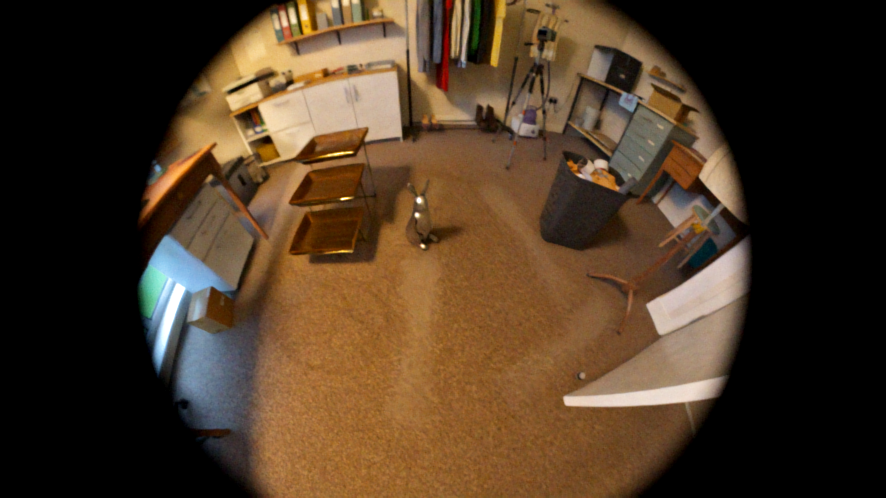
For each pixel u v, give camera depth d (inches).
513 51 59.23
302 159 36.20
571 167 34.86
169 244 19.09
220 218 30.61
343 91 52.50
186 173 18.15
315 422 24.73
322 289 38.72
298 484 17.80
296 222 49.28
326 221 44.34
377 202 53.35
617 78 51.90
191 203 22.39
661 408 23.78
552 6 38.29
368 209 47.56
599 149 88.75
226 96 39.28
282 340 31.97
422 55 47.92
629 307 32.80
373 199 54.05
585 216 37.14
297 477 18.51
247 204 53.80
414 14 44.58
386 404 27.93
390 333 34.75
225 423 20.41
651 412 23.85
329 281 39.83
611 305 38.07
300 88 46.69
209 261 27.31
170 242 18.90
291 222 49.30
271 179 62.91
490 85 72.67
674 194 54.18
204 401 21.35
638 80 51.46
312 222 44.16
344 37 46.61
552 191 41.75
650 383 14.11
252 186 55.78
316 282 39.52
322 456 21.58
